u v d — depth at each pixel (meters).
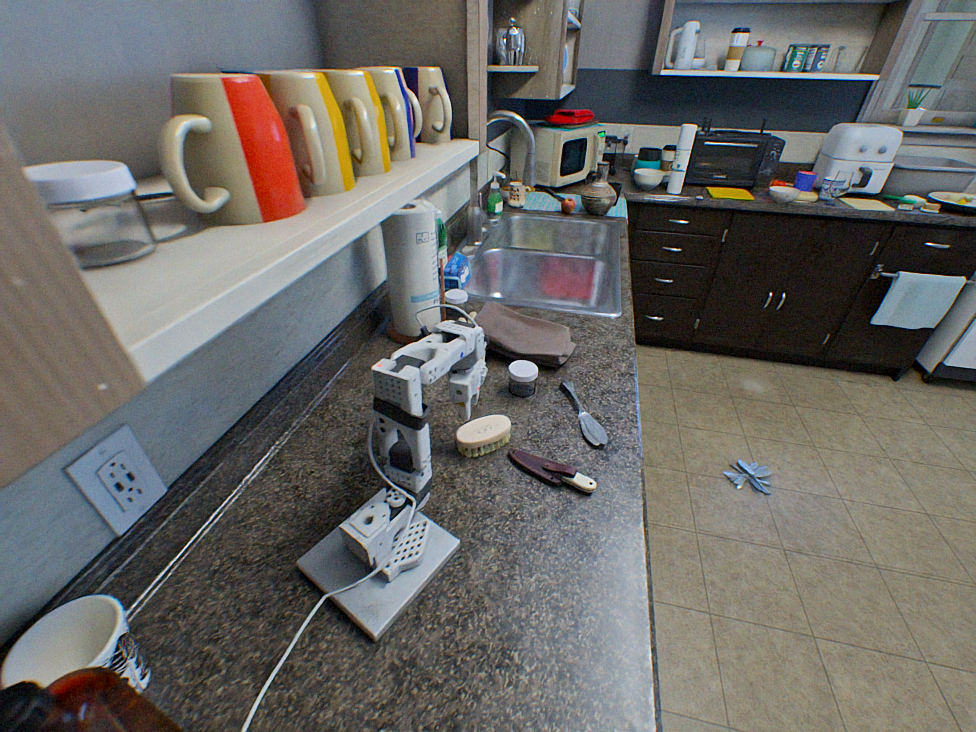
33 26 0.373
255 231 0.345
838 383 2.459
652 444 2.045
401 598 0.525
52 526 0.443
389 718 0.443
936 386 2.450
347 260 0.917
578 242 1.843
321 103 0.403
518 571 0.572
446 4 0.669
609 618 0.526
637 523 0.633
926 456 2.011
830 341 2.418
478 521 0.632
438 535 0.595
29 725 0.271
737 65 2.138
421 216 0.877
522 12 1.689
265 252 0.310
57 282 0.174
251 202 0.352
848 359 2.441
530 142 1.344
